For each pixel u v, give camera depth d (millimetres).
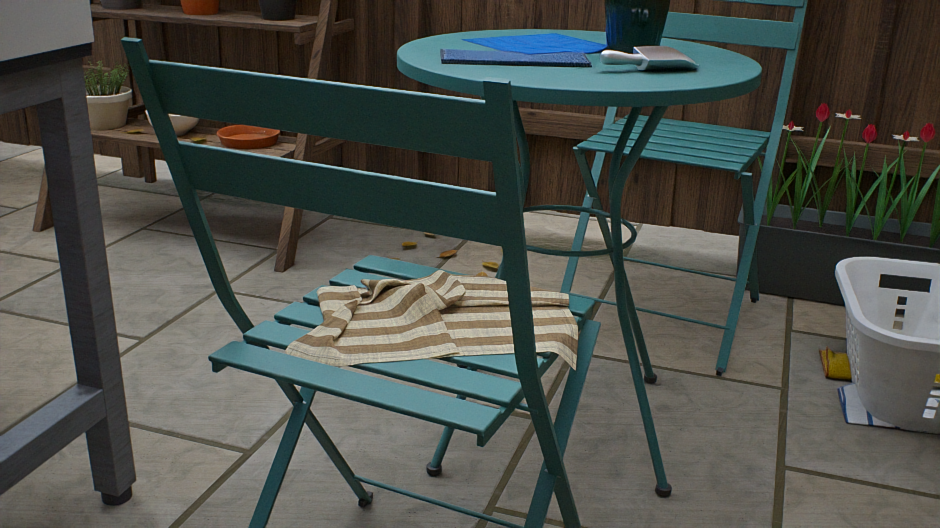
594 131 2667
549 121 2700
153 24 3055
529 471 1668
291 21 2518
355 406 1862
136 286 2377
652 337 2185
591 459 1708
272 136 2517
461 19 2716
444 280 1269
